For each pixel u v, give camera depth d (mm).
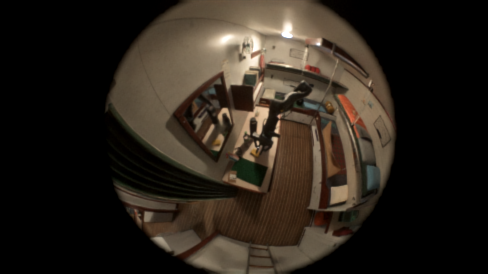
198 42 244
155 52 105
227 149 883
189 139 387
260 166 922
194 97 344
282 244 723
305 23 181
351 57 243
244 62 792
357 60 196
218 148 681
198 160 473
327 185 972
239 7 126
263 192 738
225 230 990
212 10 115
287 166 1729
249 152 1026
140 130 146
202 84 380
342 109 1012
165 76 189
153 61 117
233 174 875
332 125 1664
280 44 1431
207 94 435
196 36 213
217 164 721
